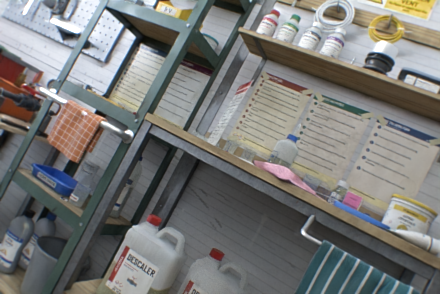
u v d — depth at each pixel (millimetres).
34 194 1249
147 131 1018
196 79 1457
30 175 1319
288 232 1215
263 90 1356
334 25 1272
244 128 1348
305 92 1299
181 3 1581
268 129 1316
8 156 1731
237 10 1467
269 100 1340
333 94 1267
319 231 1183
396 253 749
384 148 1169
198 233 1321
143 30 1523
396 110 1184
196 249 1310
